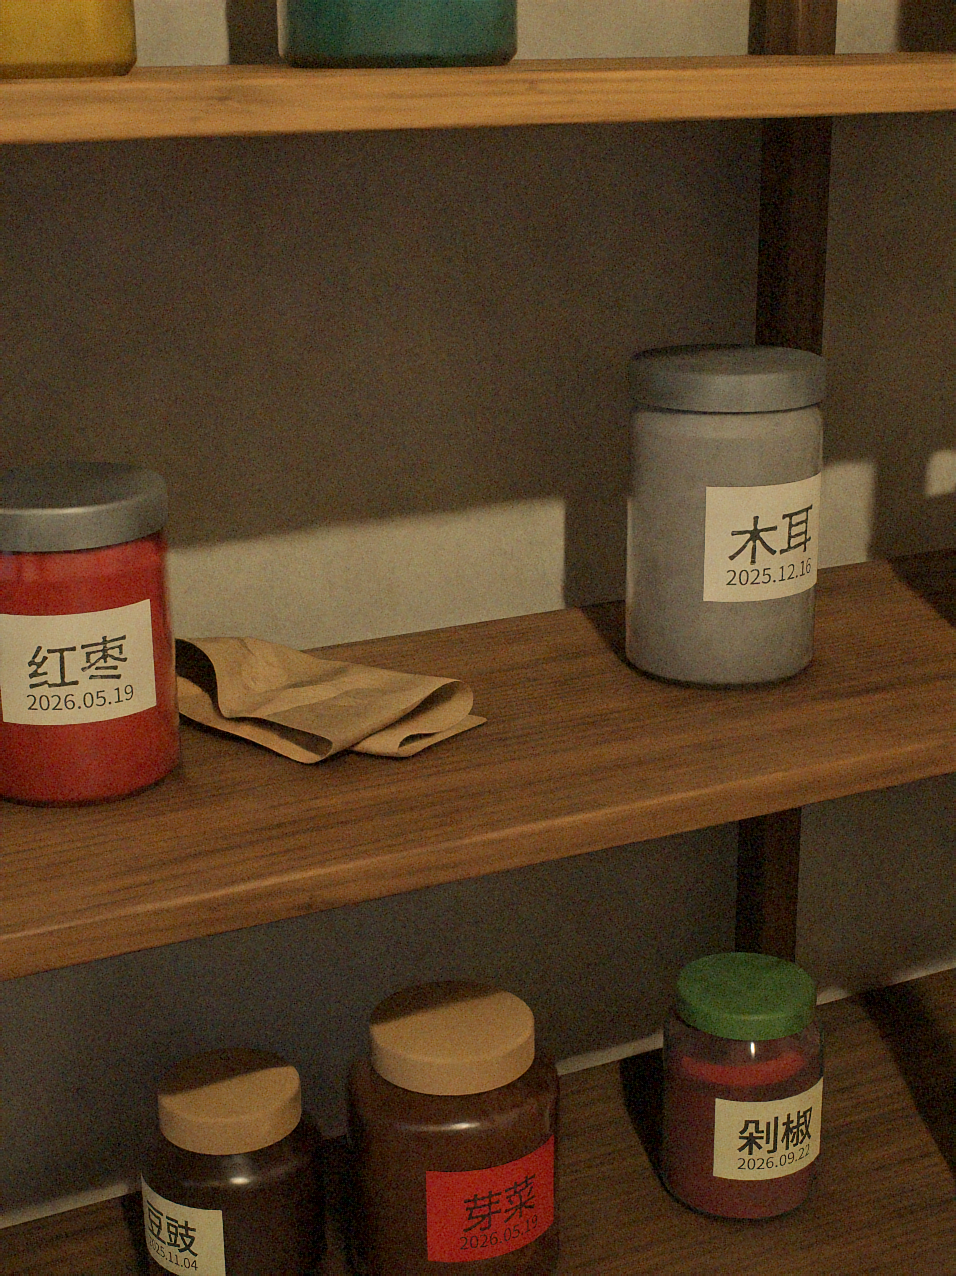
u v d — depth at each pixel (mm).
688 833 1398
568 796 947
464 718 1050
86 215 1085
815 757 994
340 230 1155
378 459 1207
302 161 1133
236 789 960
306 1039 1298
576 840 928
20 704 919
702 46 1232
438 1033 1090
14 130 723
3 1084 1206
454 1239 1079
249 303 1142
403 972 1319
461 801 943
